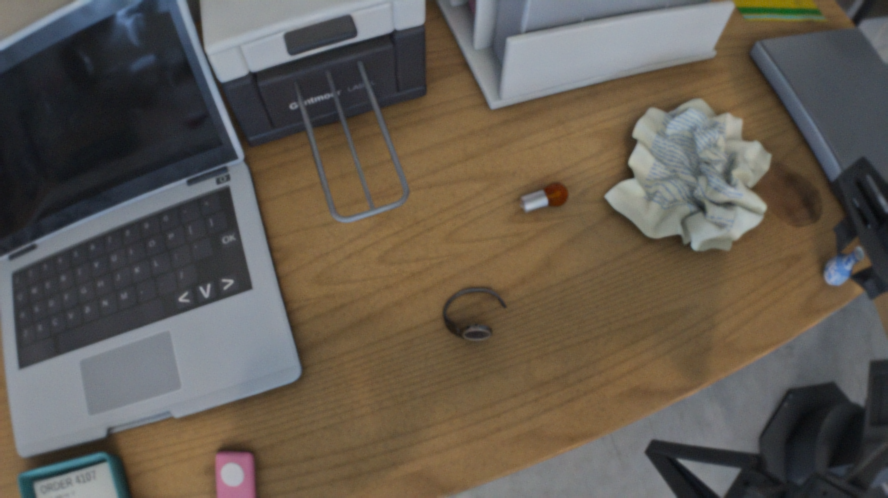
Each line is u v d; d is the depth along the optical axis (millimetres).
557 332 489
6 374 447
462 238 524
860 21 952
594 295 503
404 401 465
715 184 519
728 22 652
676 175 539
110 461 410
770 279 508
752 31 649
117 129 461
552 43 509
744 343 483
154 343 468
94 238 508
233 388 455
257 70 465
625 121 579
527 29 509
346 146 563
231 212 520
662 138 542
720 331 488
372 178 548
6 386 453
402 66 528
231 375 459
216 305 484
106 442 440
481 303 499
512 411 462
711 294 503
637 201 540
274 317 480
